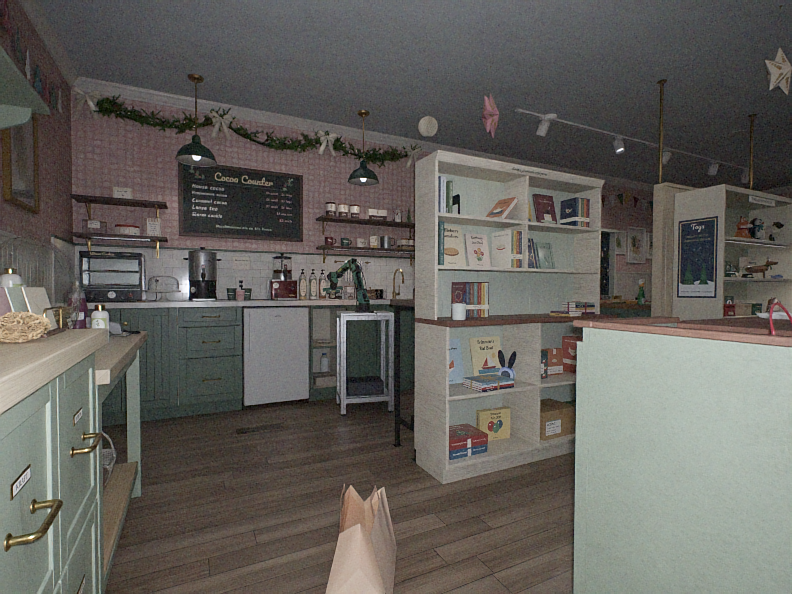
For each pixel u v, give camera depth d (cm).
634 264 652.7
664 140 464.3
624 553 91.5
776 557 67.7
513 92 352.2
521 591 137.8
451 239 239.7
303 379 362.3
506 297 264.8
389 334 333.5
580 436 101.6
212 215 377.5
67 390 81.6
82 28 267.0
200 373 325.4
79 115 323.4
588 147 487.7
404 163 466.0
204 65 310.9
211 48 288.9
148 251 355.7
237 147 387.1
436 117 403.8
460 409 250.8
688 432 79.5
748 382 70.9
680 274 332.8
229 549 159.7
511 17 255.2
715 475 75.5
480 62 305.8
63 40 280.0
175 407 323.5
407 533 170.4
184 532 170.7
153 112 351.2
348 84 339.1
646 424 86.8
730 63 306.3
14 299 84.2
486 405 259.7
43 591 65.5
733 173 594.7
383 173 454.7
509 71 318.3
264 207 397.7
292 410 342.8
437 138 459.9
